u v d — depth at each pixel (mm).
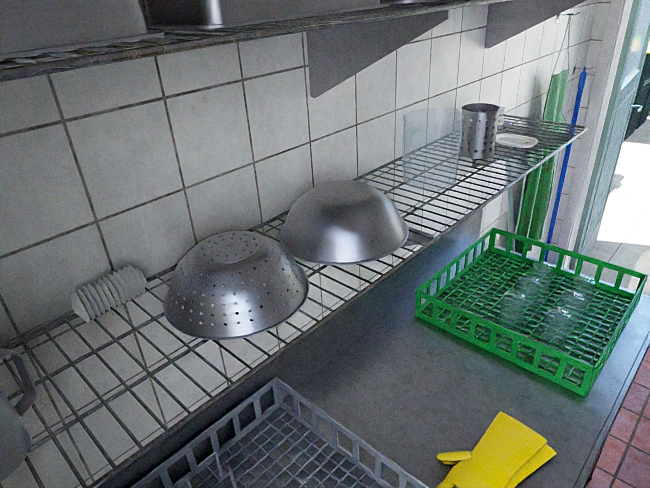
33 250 638
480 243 1776
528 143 1244
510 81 1600
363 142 1104
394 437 1052
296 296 678
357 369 1241
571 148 2329
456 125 1413
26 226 622
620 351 1244
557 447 1006
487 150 1157
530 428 1052
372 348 1308
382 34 761
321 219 783
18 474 721
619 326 1187
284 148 924
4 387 665
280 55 846
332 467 995
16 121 576
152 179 737
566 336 1295
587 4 1926
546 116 1837
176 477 967
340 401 1150
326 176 1043
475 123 1126
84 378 576
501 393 1144
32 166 605
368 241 775
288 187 966
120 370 802
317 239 779
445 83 1292
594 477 1863
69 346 720
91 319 733
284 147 923
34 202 620
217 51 750
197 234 834
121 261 741
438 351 1284
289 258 702
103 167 674
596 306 1408
